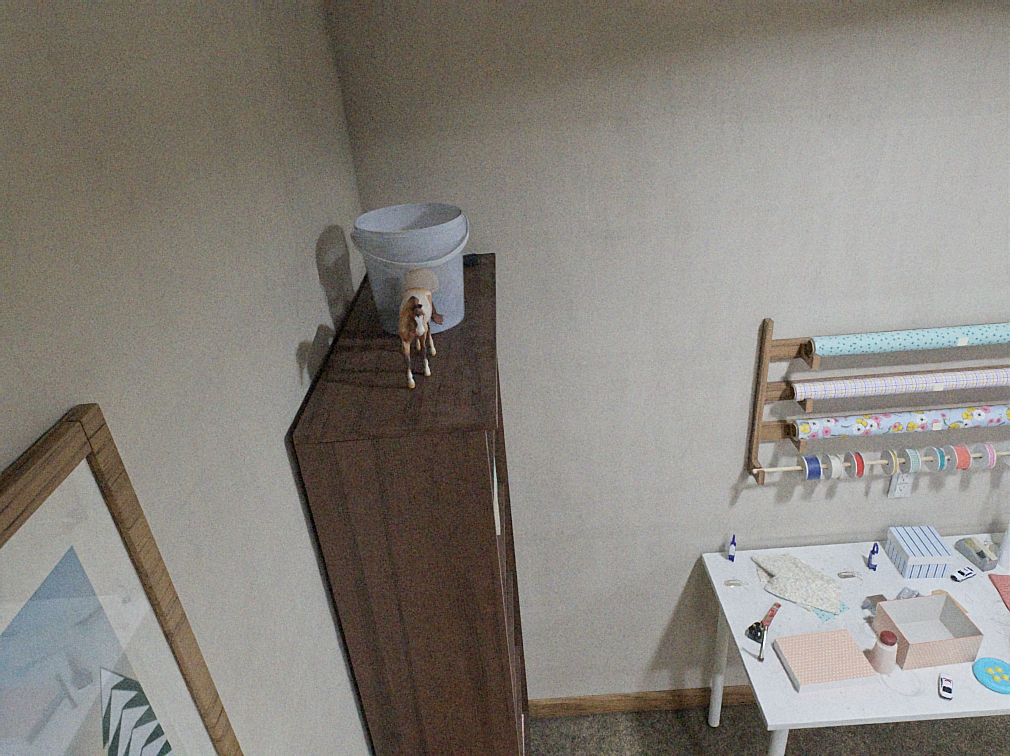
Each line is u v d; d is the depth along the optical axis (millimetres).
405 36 1482
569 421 1955
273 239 1020
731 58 1518
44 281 515
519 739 2030
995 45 1519
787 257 1739
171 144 728
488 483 1041
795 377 1905
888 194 1670
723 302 1793
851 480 2079
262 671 864
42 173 521
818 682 1713
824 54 1519
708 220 1689
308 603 1057
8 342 474
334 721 1144
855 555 2128
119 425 597
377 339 1275
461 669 1236
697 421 1965
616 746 2432
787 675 1771
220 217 838
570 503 2094
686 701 2528
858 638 1856
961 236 1724
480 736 1327
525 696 2456
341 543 1090
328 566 1112
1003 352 1884
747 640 1876
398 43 1488
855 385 1831
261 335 944
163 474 663
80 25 583
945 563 1991
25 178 502
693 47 1506
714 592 2062
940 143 1616
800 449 1892
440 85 1529
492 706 1286
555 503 2093
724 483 2073
